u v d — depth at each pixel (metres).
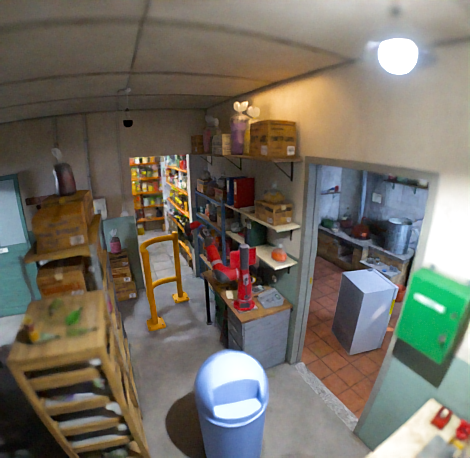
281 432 1.899
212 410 1.308
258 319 2.334
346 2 0.747
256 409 1.353
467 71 0.833
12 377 2.178
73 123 3.097
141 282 4.198
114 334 1.671
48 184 3.173
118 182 3.610
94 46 1.096
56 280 1.521
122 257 3.707
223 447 1.420
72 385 1.293
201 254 4.432
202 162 4.072
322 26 0.986
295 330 2.508
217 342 3.045
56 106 2.415
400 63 0.526
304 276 2.327
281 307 2.452
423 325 1.140
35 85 1.524
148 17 0.886
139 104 3.056
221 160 3.578
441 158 1.066
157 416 2.041
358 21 0.885
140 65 1.530
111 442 1.327
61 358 1.029
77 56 1.182
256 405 1.380
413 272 1.303
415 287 1.177
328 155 1.794
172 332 3.207
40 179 3.103
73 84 1.722
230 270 2.358
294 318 2.490
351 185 5.228
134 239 3.953
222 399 1.367
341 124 1.626
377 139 1.397
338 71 1.537
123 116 3.366
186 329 3.272
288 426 1.952
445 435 0.934
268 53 1.412
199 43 1.238
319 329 3.213
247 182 2.788
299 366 2.636
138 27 0.968
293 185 2.229
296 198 2.219
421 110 1.104
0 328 2.909
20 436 1.572
